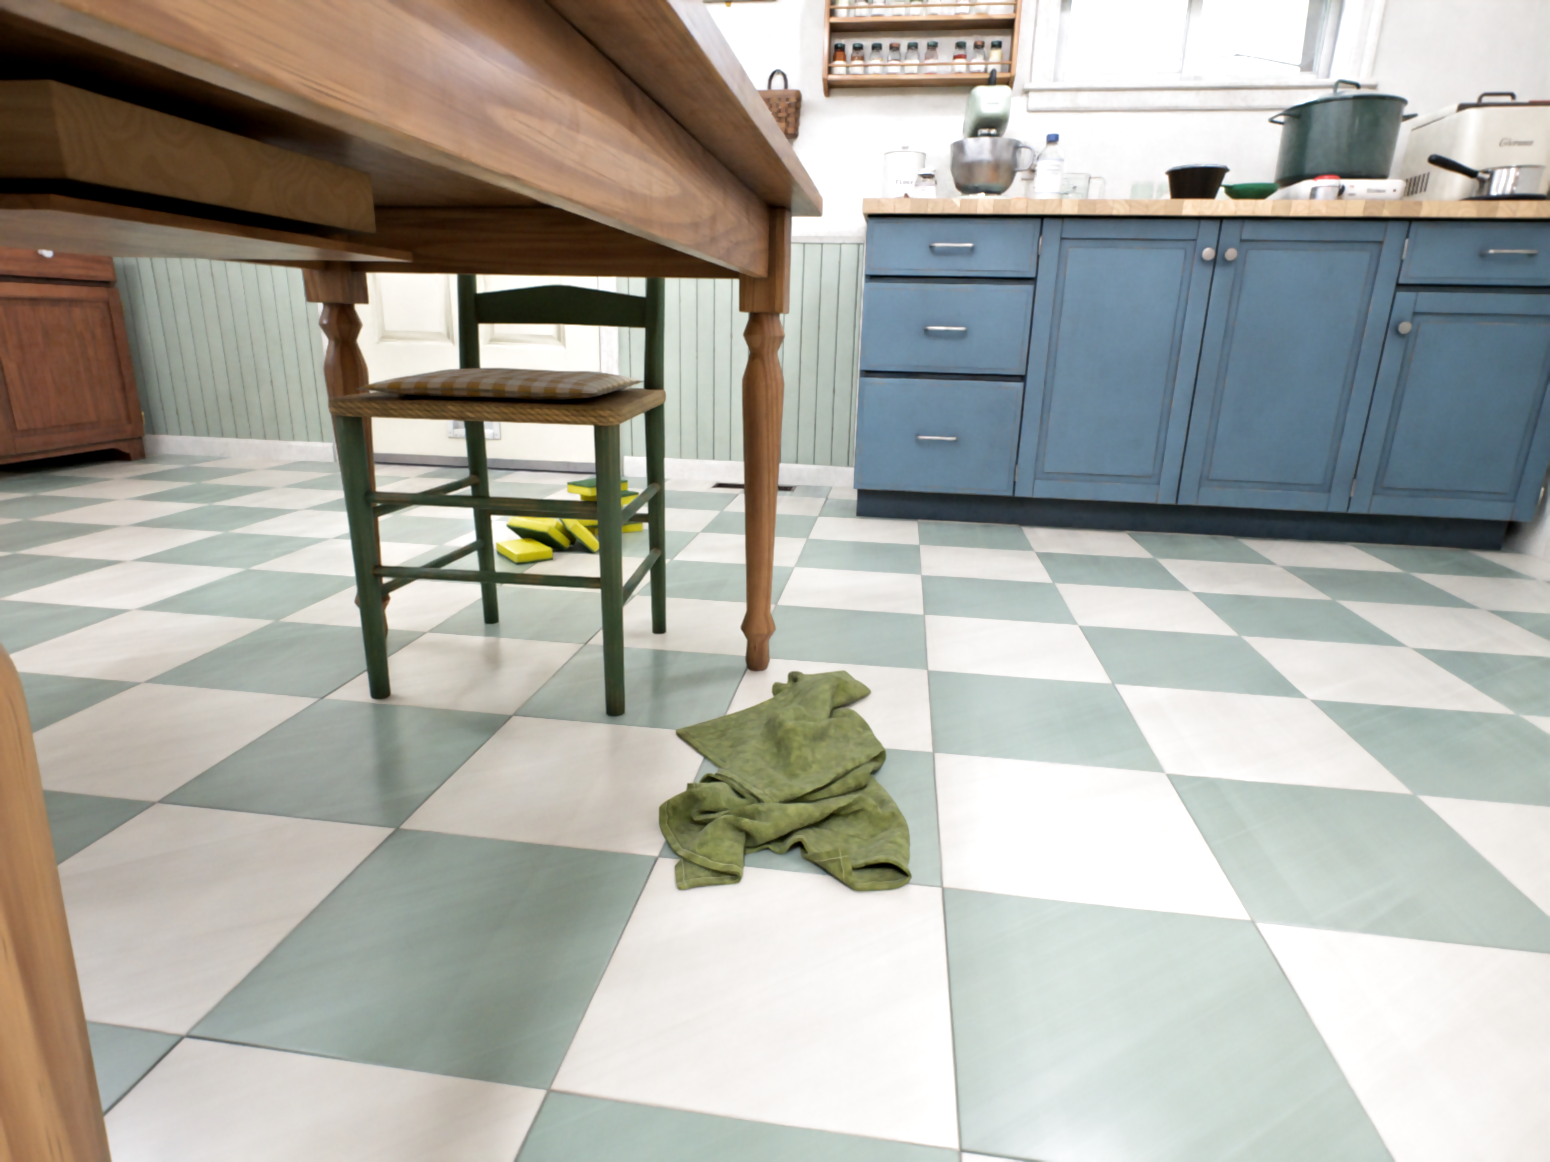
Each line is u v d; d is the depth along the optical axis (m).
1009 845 0.981
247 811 1.012
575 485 2.340
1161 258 2.307
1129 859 0.960
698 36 0.533
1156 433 2.433
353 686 1.362
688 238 0.796
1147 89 2.701
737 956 0.797
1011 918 0.858
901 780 1.117
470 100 0.394
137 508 2.560
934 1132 0.626
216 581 1.879
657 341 1.465
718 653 1.536
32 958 0.191
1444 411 2.312
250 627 1.606
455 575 1.250
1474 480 2.348
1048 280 2.360
